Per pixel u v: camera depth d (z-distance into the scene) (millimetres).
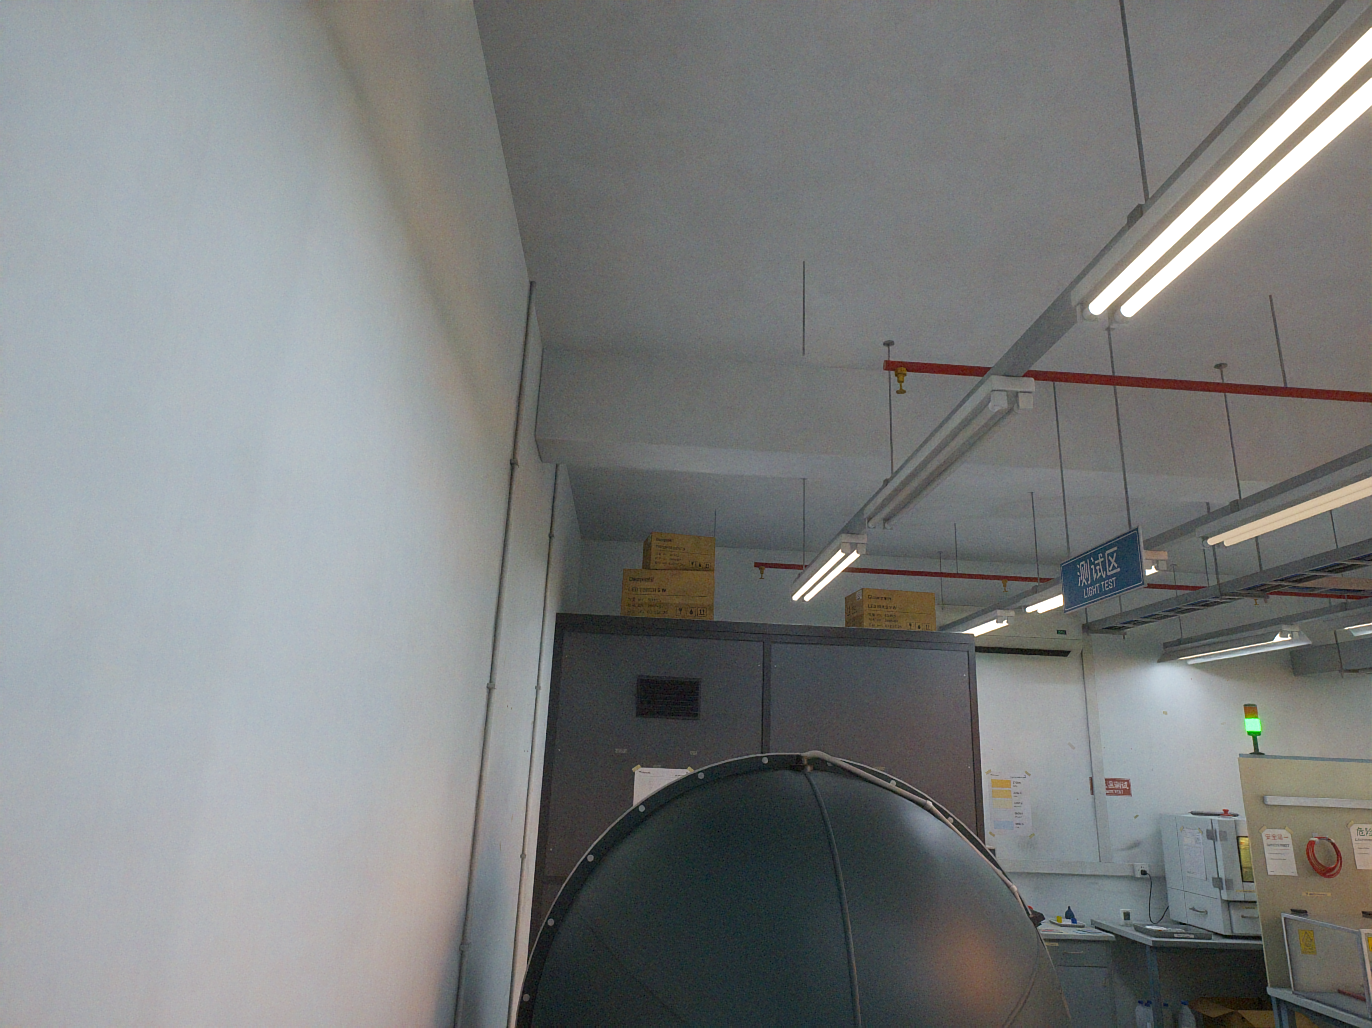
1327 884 4282
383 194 1354
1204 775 6304
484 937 2835
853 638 4801
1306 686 6542
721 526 5976
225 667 918
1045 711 6358
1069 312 1867
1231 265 2733
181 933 857
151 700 780
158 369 760
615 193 2510
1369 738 6462
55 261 622
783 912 2044
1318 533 5559
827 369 3535
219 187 848
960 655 4821
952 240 2665
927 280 2887
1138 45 1931
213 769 904
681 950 2044
